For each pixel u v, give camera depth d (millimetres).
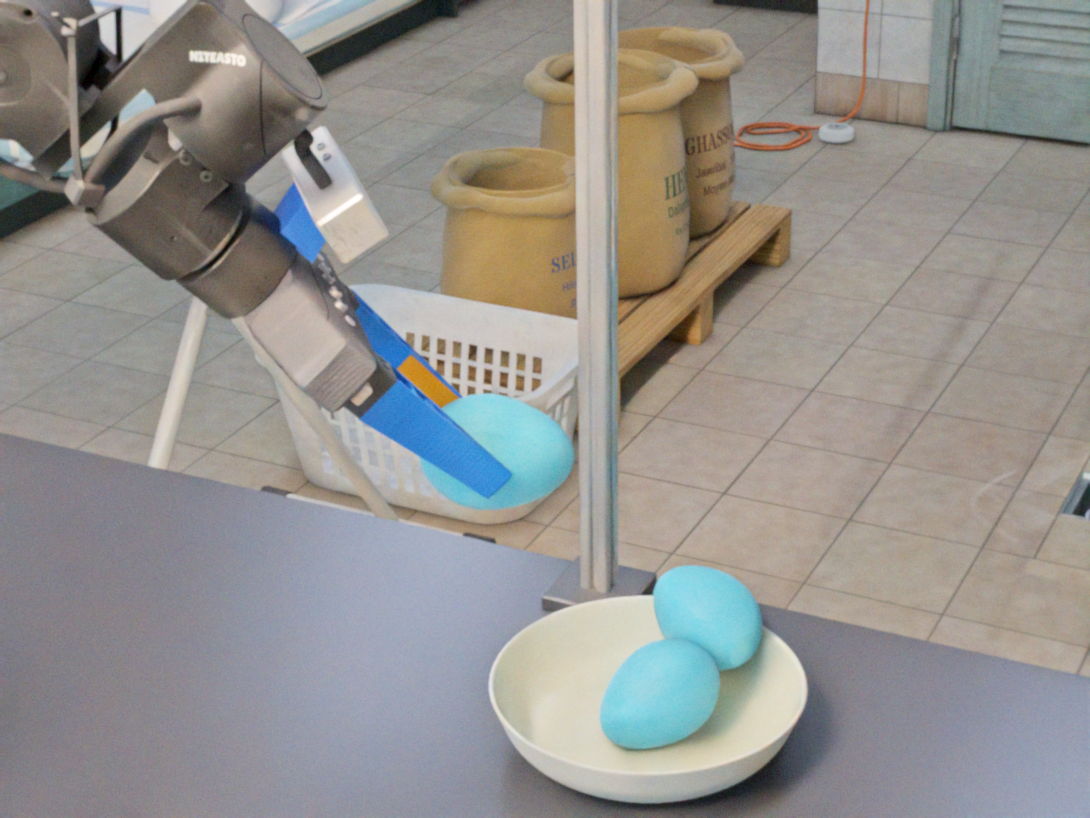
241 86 876
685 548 2974
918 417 3344
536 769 1213
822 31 4693
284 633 1353
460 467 997
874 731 1242
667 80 3411
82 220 4231
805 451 3242
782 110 4807
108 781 1210
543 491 1035
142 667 1319
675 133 3469
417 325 3273
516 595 1391
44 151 882
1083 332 3637
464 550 1447
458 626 1357
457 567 1426
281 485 3170
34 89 870
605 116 1223
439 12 5603
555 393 3191
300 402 2696
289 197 955
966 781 1195
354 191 914
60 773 1217
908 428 3308
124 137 881
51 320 3765
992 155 4497
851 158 4495
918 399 3404
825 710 1263
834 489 3127
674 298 3550
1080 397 3400
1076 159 4463
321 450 3260
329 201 919
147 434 3337
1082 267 3908
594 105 1223
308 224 943
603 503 1339
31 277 3954
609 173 1251
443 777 1207
